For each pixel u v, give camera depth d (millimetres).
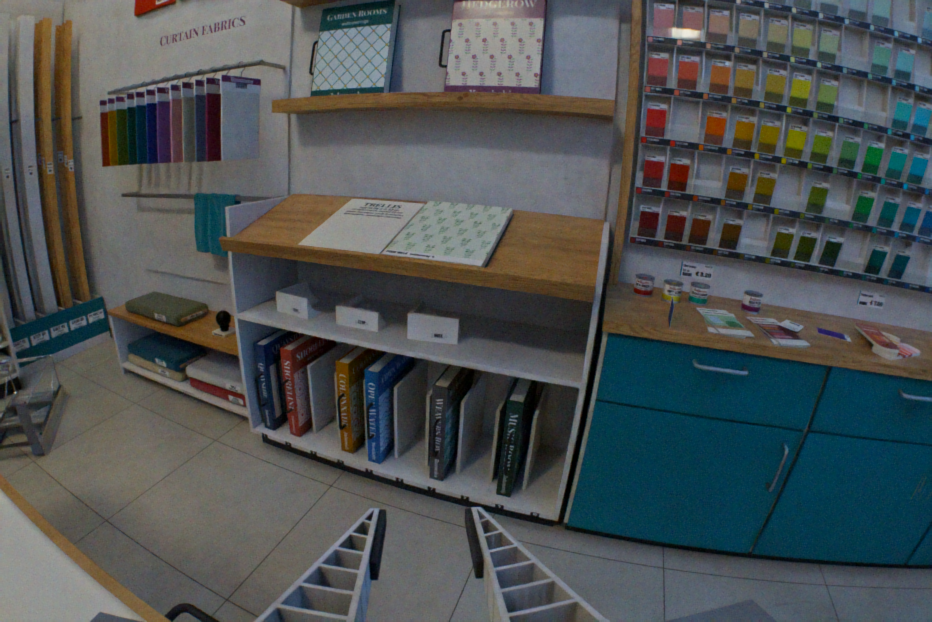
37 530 374
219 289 2152
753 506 1143
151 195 1995
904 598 946
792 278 1292
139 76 1963
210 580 1139
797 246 1224
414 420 1788
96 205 2371
